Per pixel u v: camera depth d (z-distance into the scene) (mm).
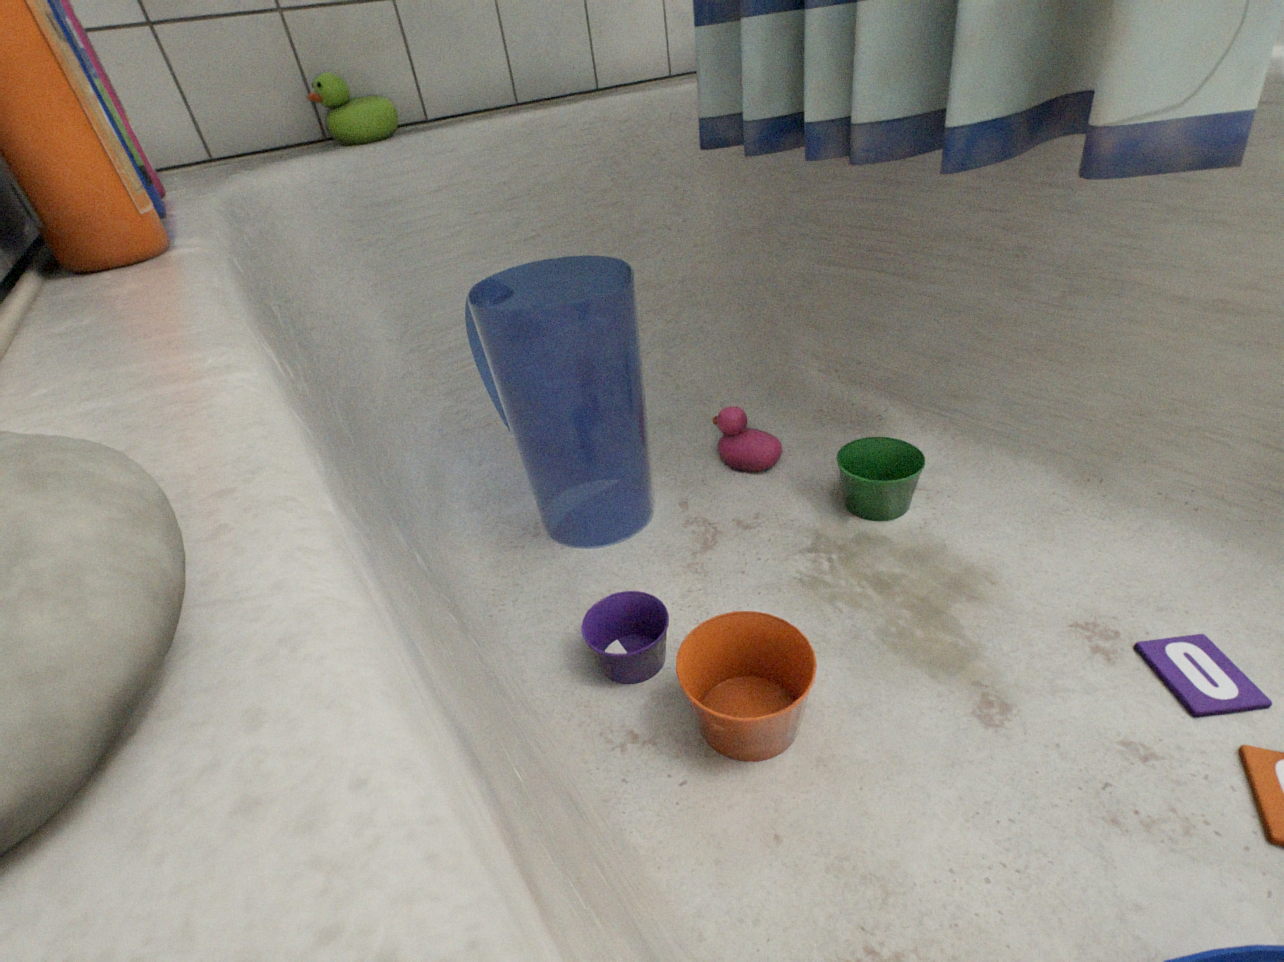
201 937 57
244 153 660
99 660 67
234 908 59
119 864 63
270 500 117
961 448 676
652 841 385
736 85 676
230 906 59
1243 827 362
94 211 282
